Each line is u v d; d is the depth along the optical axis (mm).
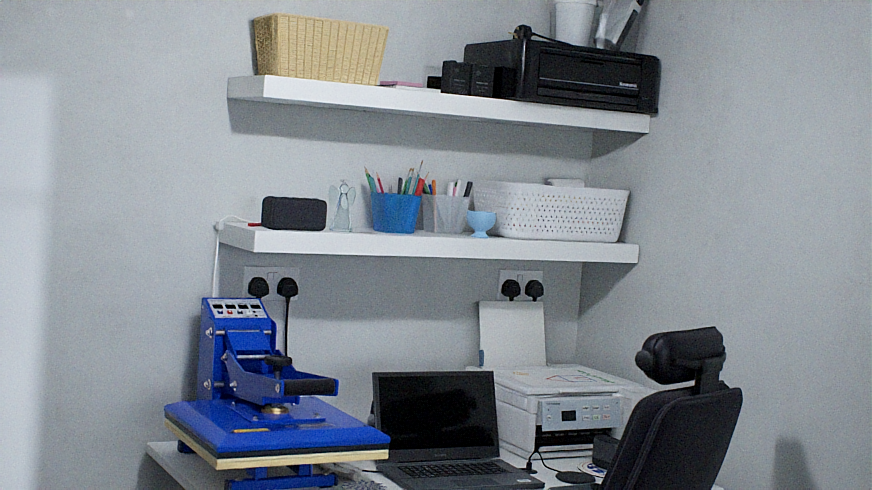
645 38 3248
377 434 2529
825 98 2679
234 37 2913
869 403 2547
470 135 3254
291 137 3008
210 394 2763
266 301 3019
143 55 2813
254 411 2592
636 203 3260
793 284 2746
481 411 2907
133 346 2869
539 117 3046
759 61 2864
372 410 2944
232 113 2929
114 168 2806
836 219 2640
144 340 2880
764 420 2815
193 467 2688
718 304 2963
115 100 2792
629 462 2320
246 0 2918
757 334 2843
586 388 3061
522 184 3057
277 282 3018
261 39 2857
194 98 2881
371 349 3173
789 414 2746
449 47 3197
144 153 2836
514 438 3015
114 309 2838
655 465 2312
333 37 2808
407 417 2820
